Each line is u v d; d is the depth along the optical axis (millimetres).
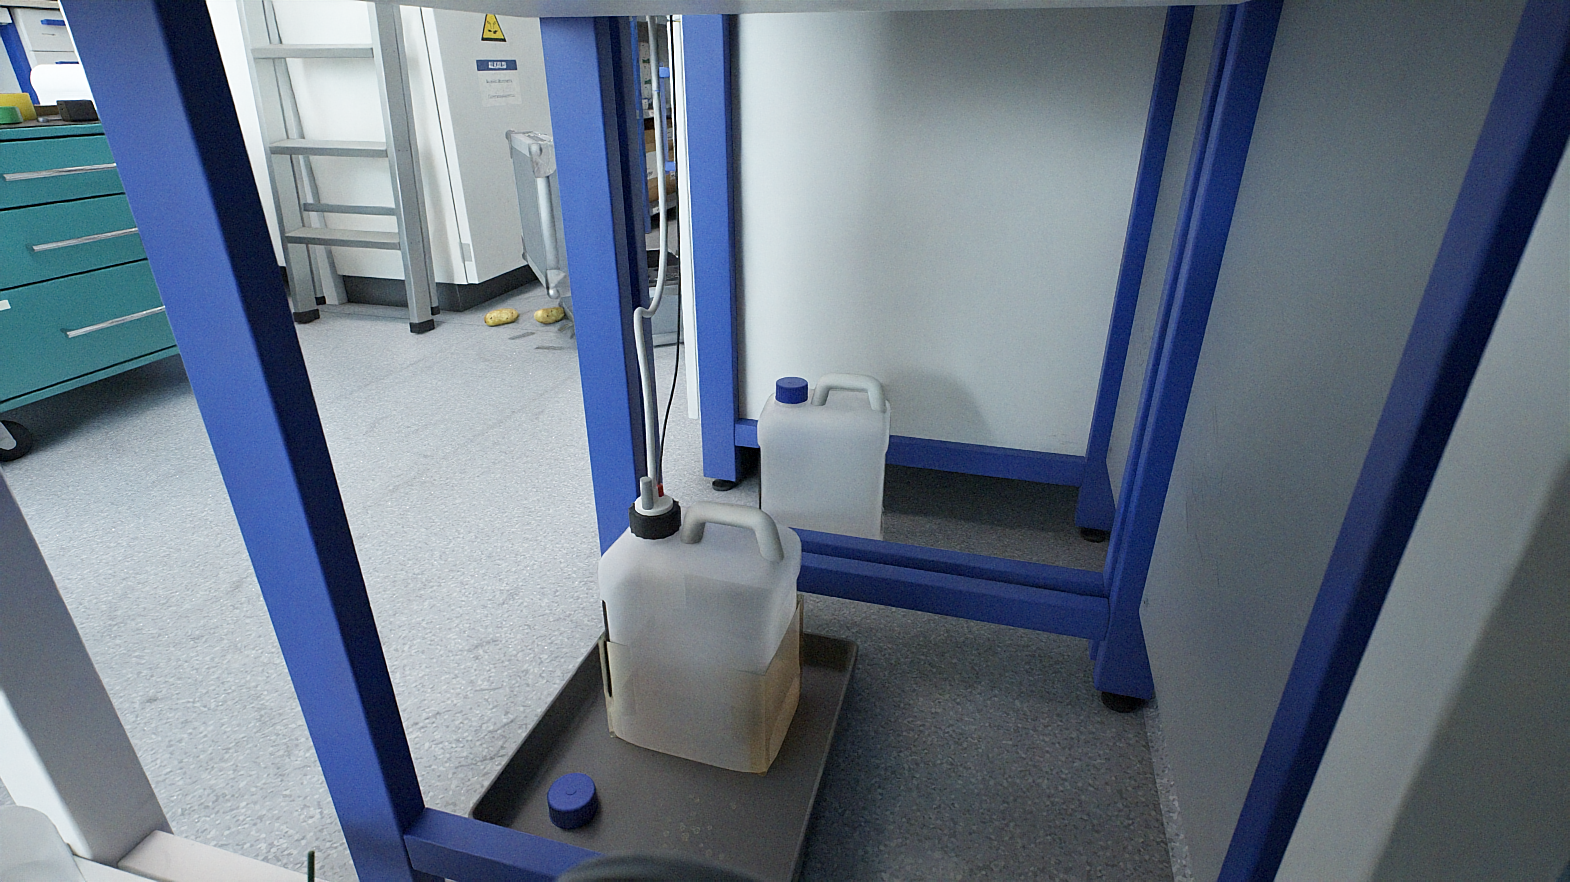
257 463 480
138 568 1164
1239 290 623
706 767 826
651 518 776
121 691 935
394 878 638
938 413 1242
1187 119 882
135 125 401
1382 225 399
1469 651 229
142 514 1305
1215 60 675
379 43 1926
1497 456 226
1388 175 399
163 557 1190
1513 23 311
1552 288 212
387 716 579
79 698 520
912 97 1066
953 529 1260
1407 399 307
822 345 1248
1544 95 251
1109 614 858
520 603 1087
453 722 890
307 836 758
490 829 614
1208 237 682
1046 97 1024
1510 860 252
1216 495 619
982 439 1240
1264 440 529
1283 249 536
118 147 410
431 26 2031
